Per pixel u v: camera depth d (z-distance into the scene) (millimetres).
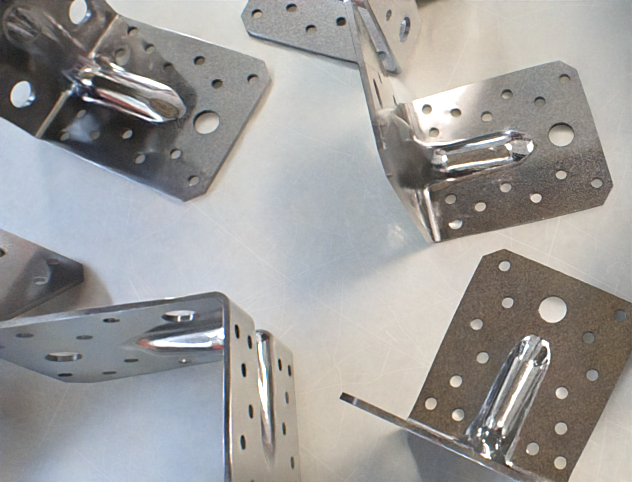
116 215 422
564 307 411
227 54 450
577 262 419
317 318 407
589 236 423
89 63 434
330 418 392
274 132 439
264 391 359
